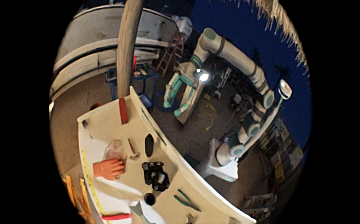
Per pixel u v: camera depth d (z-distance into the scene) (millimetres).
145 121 569
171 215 267
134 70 1232
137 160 410
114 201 194
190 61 342
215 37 242
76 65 793
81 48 641
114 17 1000
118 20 1160
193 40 9281
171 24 2501
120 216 148
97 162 265
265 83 253
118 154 374
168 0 9483
